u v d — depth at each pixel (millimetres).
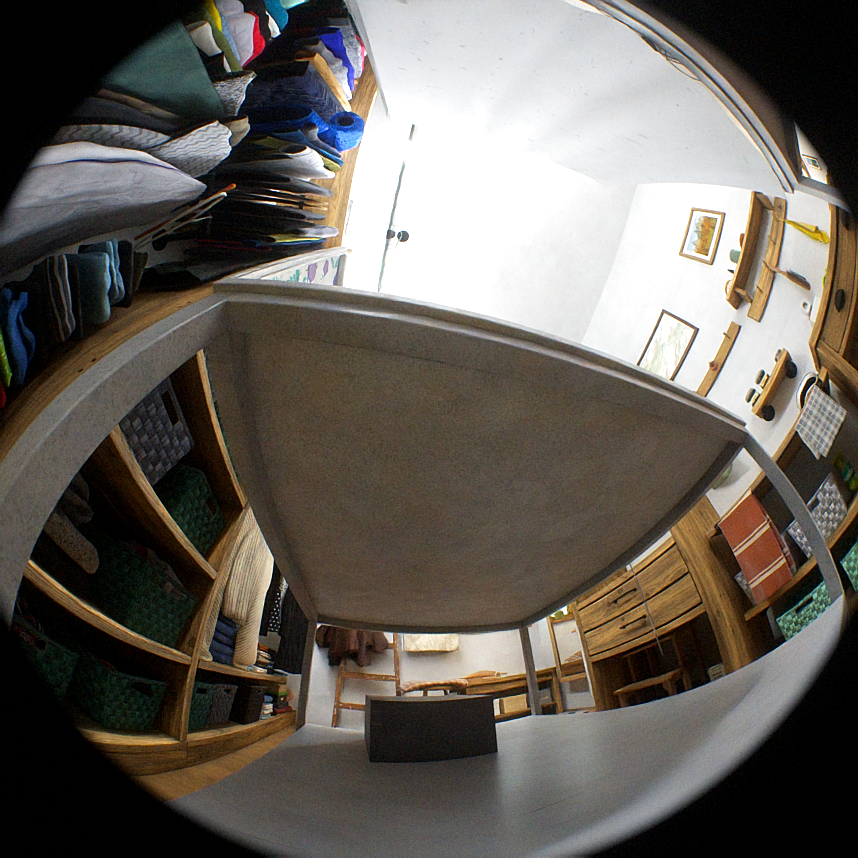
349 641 1653
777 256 469
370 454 394
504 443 388
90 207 131
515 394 340
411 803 123
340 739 455
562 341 302
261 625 1057
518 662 1865
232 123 249
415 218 1846
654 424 379
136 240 449
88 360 220
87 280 204
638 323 1728
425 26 162
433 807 111
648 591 823
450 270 2107
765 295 628
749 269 699
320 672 1538
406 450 391
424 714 434
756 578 394
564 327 2397
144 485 346
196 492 573
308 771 187
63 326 154
